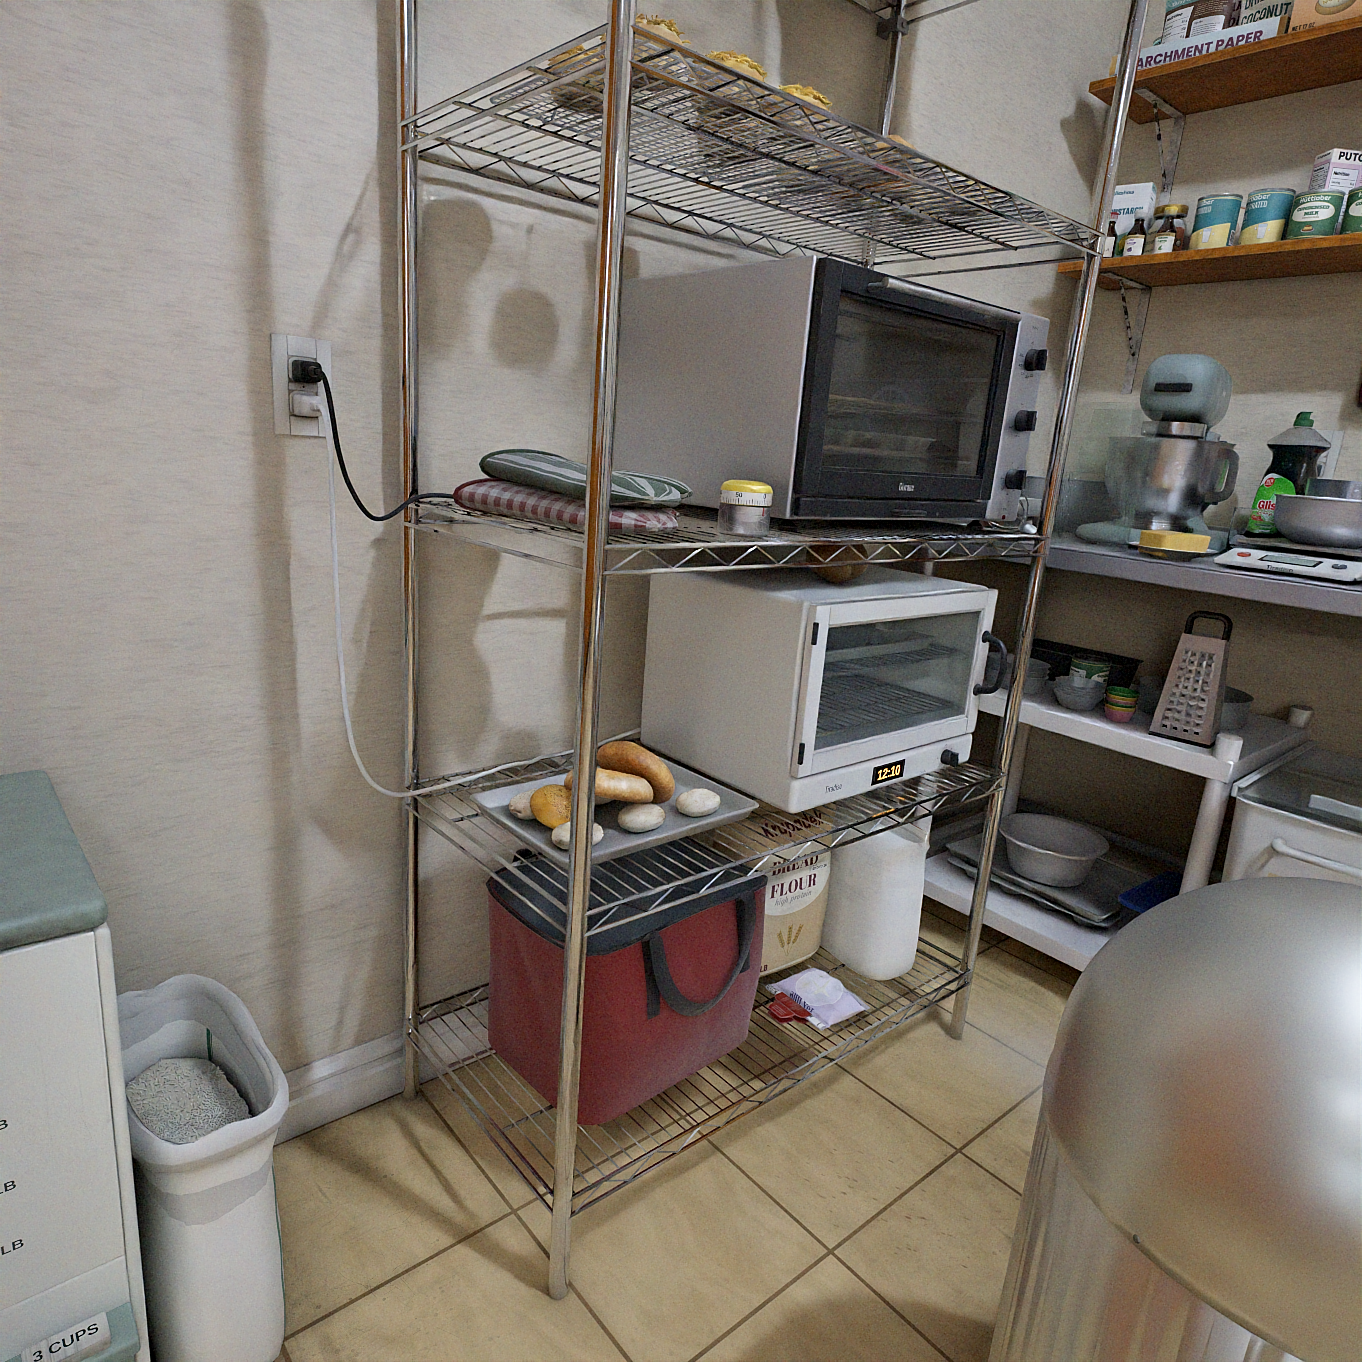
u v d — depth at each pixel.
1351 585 1.336
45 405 0.954
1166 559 1.534
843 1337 1.105
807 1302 1.146
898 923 1.547
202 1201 0.909
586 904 0.988
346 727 1.164
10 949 0.725
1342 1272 0.532
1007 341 1.305
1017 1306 0.758
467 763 1.395
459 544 1.297
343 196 1.089
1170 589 2.087
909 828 1.531
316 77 1.041
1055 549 1.632
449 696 1.346
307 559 1.165
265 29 0.999
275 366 1.081
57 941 0.741
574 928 0.990
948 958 1.961
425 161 1.118
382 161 1.108
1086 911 1.825
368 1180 1.277
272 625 1.157
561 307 1.310
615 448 1.368
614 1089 1.197
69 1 0.890
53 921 0.733
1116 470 1.713
